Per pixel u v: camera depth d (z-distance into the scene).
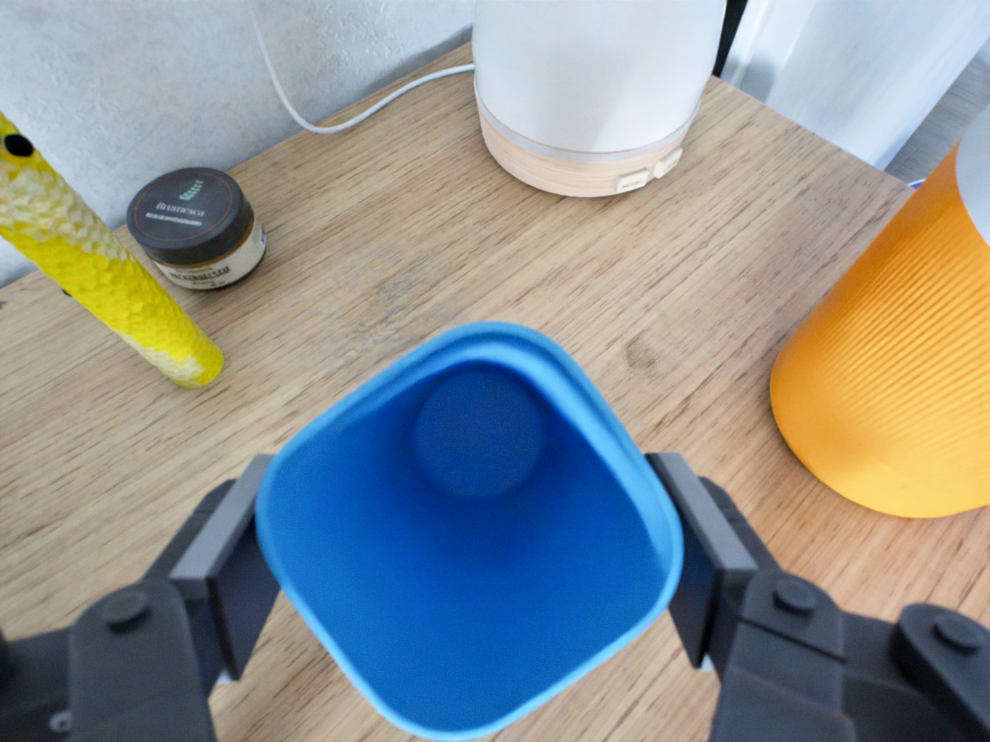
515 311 0.287
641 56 0.247
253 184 0.330
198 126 0.328
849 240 0.311
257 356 0.274
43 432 0.254
